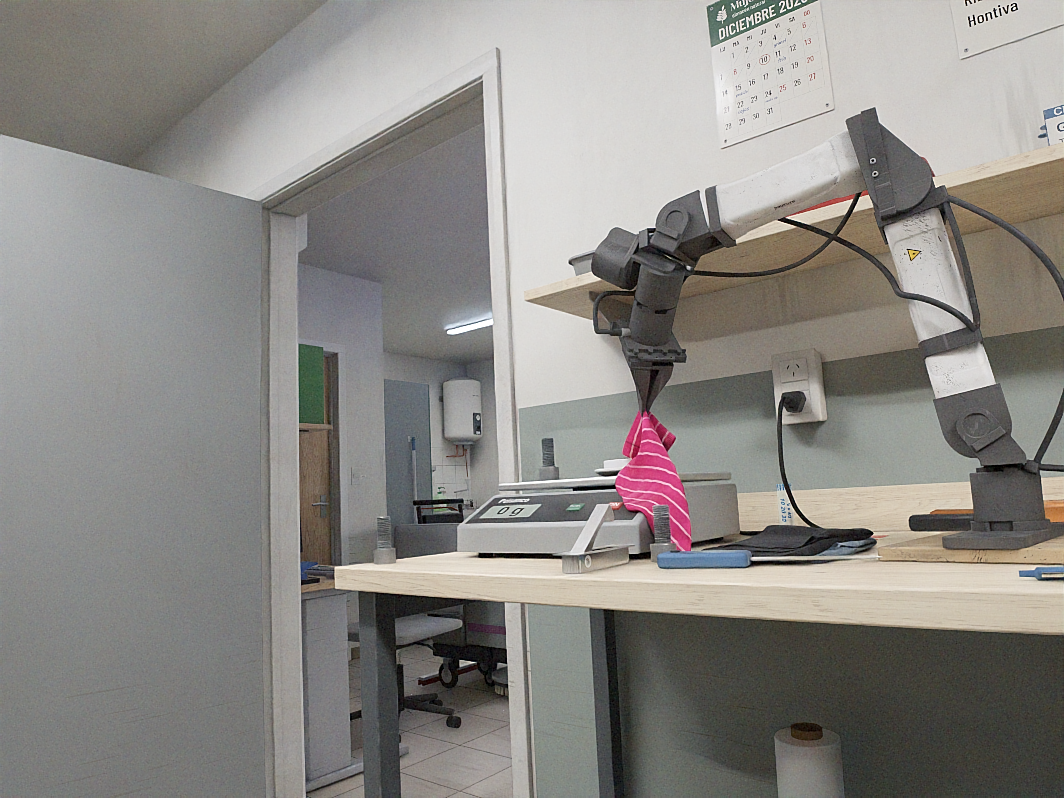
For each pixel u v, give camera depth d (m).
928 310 0.721
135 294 2.022
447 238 4.327
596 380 1.457
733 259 1.118
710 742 1.246
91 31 2.257
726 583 0.605
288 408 2.388
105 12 2.174
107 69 2.465
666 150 1.387
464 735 2.986
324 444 4.710
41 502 1.790
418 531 3.479
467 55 1.771
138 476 1.970
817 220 0.971
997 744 0.974
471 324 6.433
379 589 0.891
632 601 0.661
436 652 3.783
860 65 1.160
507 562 0.905
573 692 1.439
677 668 1.297
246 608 2.145
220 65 2.496
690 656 1.283
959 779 1.000
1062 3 0.976
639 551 0.843
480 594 0.782
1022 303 0.994
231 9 2.211
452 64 1.805
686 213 0.856
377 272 4.894
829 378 1.161
